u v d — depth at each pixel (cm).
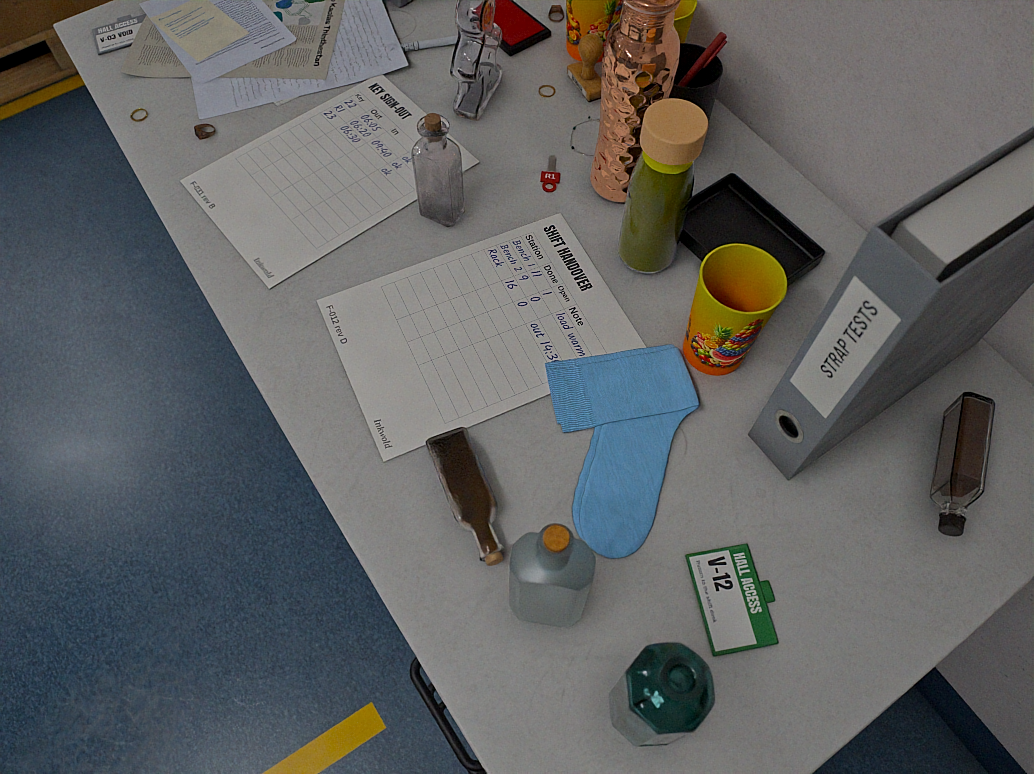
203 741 131.6
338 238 90.7
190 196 94.2
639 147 86.1
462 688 67.5
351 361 82.8
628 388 80.8
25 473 155.0
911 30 76.6
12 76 208.5
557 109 101.6
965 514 75.2
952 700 128.2
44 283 177.5
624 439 78.4
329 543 148.7
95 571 145.6
